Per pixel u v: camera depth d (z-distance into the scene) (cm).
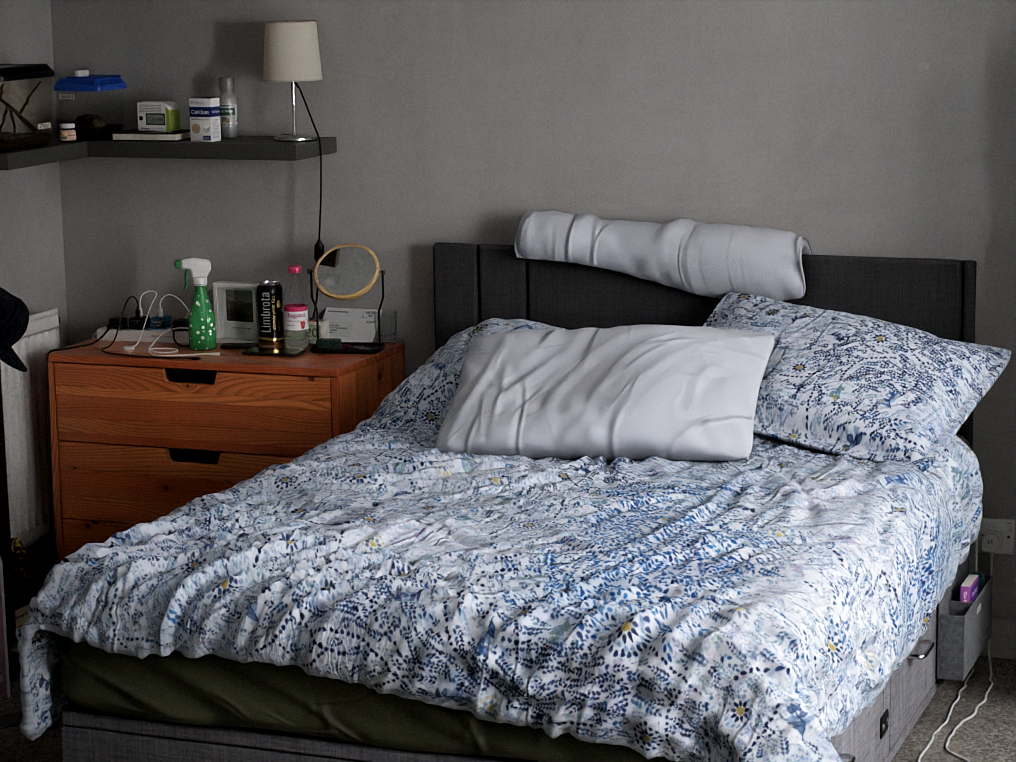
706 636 372.6
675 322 565.2
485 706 385.4
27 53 613.8
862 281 546.4
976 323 547.5
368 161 597.2
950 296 539.5
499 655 384.3
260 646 398.1
